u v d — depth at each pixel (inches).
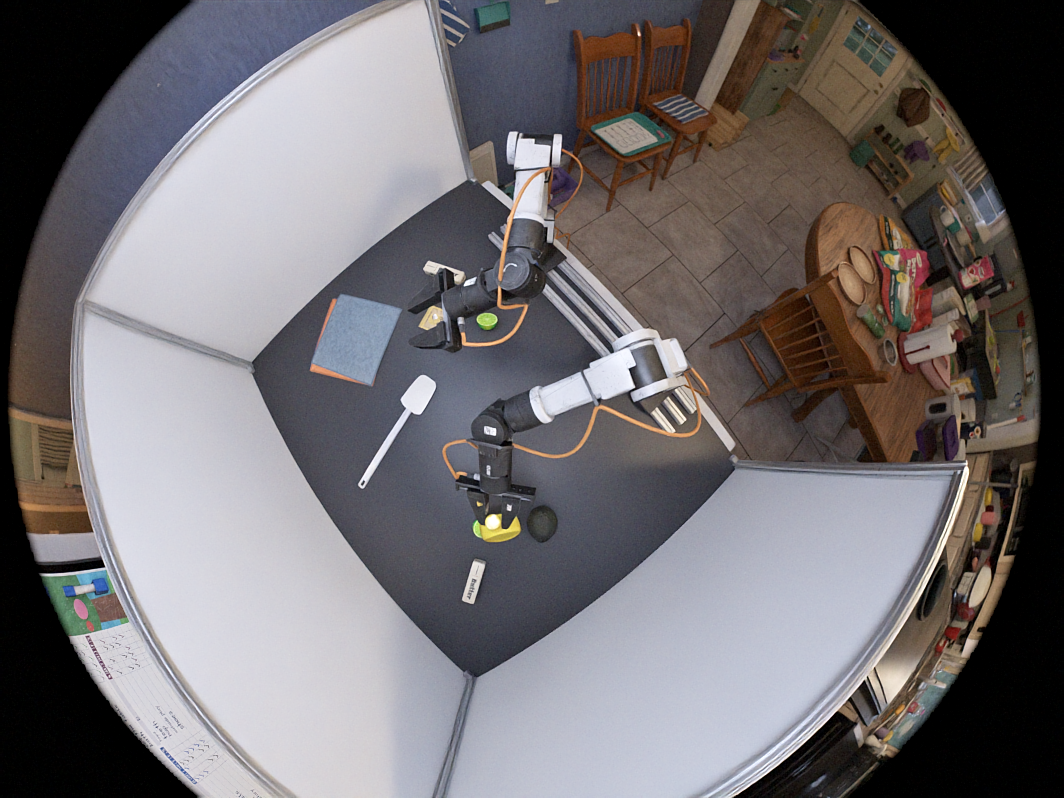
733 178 74.87
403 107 23.32
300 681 14.25
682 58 49.64
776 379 66.09
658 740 10.88
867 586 9.28
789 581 14.52
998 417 34.15
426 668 26.00
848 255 38.71
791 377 48.24
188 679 7.34
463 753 17.45
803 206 73.80
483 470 22.62
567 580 31.38
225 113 12.18
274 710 10.68
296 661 15.39
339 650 19.62
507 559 31.85
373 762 12.39
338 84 17.09
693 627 17.79
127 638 6.11
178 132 16.23
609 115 57.44
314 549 26.62
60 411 18.07
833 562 12.61
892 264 36.08
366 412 34.30
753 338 67.67
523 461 33.28
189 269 19.65
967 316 55.43
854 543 12.15
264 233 24.12
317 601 21.95
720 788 5.59
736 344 67.46
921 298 33.54
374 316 35.60
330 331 35.52
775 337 47.98
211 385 26.21
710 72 51.79
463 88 39.88
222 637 11.75
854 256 38.66
